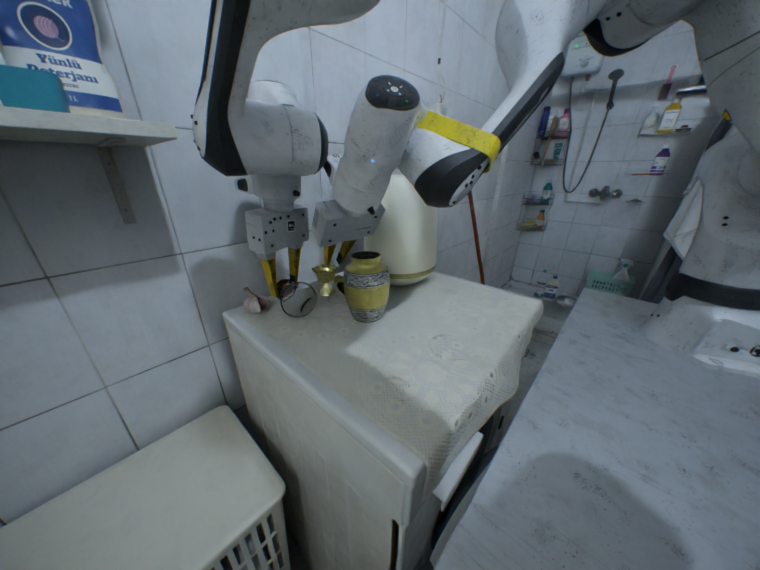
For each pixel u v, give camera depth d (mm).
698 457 320
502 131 371
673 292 511
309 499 610
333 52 730
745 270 430
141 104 488
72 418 535
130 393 597
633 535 251
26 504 520
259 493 544
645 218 2074
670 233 1480
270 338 538
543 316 2318
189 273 619
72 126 301
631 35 403
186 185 569
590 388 421
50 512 512
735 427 358
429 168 386
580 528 256
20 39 334
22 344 460
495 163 1753
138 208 523
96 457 583
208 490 548
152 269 565
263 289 768
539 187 2476
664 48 1781
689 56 1725
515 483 292
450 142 381
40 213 437
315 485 549
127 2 444
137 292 557
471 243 1822
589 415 374
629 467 309
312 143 390
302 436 513
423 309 652
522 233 2686
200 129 329
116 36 446
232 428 680
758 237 416
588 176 2224
